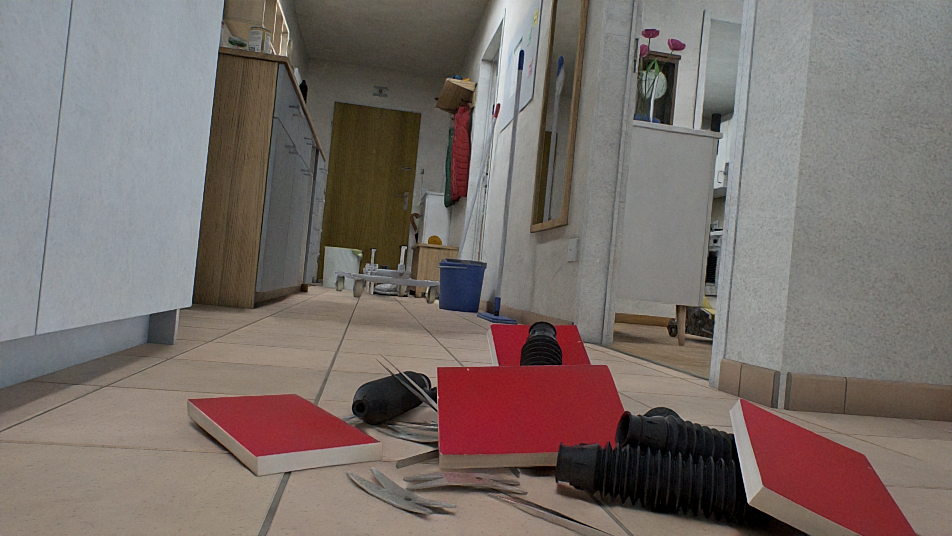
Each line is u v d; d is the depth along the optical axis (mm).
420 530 421
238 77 2234
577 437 577
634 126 2455
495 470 574
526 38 3470
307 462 523
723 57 5791
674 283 2481
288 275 2977
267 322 1787
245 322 1721
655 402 1046
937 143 1163
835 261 1128
